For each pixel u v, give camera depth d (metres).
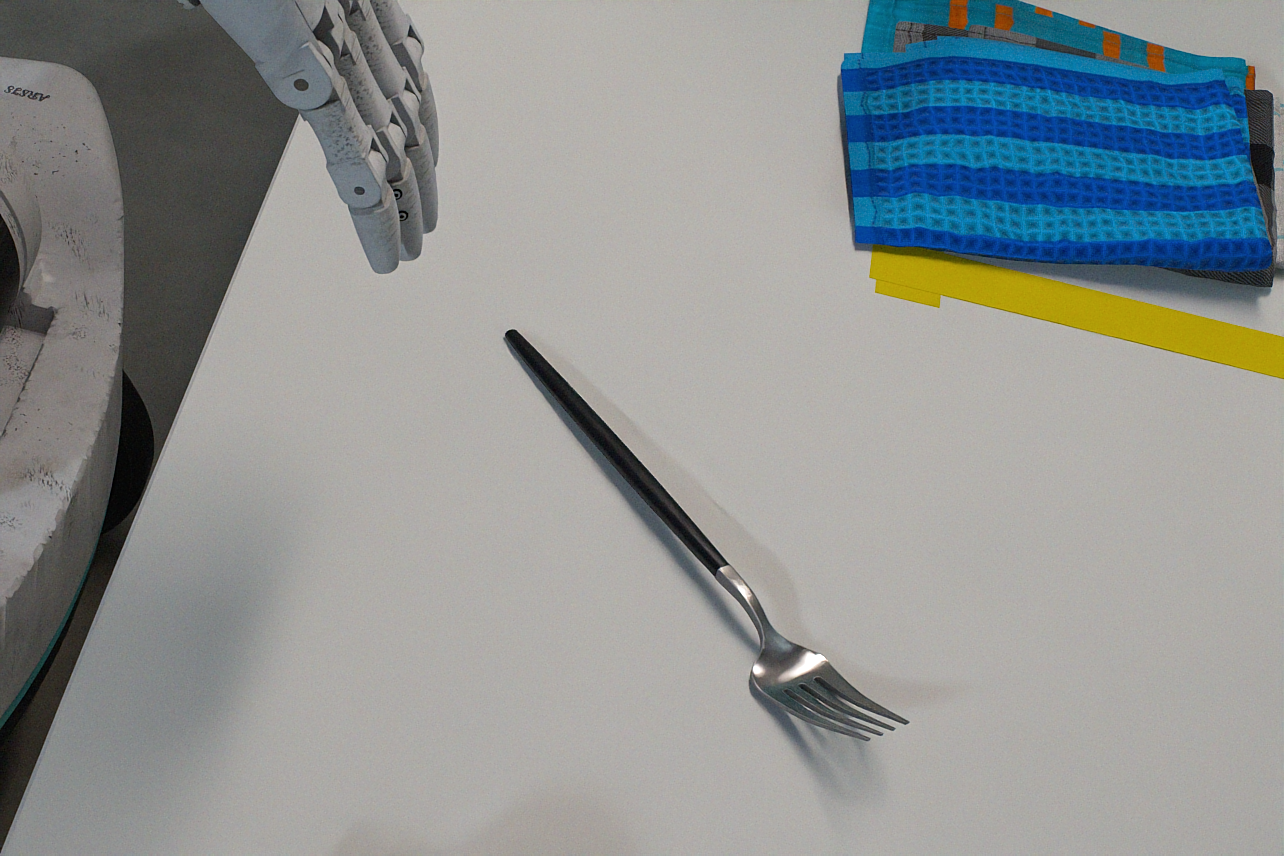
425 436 0.890
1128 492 0.922
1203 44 1.130
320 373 0.904
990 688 0.847
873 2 1.106
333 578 0.839
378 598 0.836
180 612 0.819
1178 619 0.881
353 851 0.765
